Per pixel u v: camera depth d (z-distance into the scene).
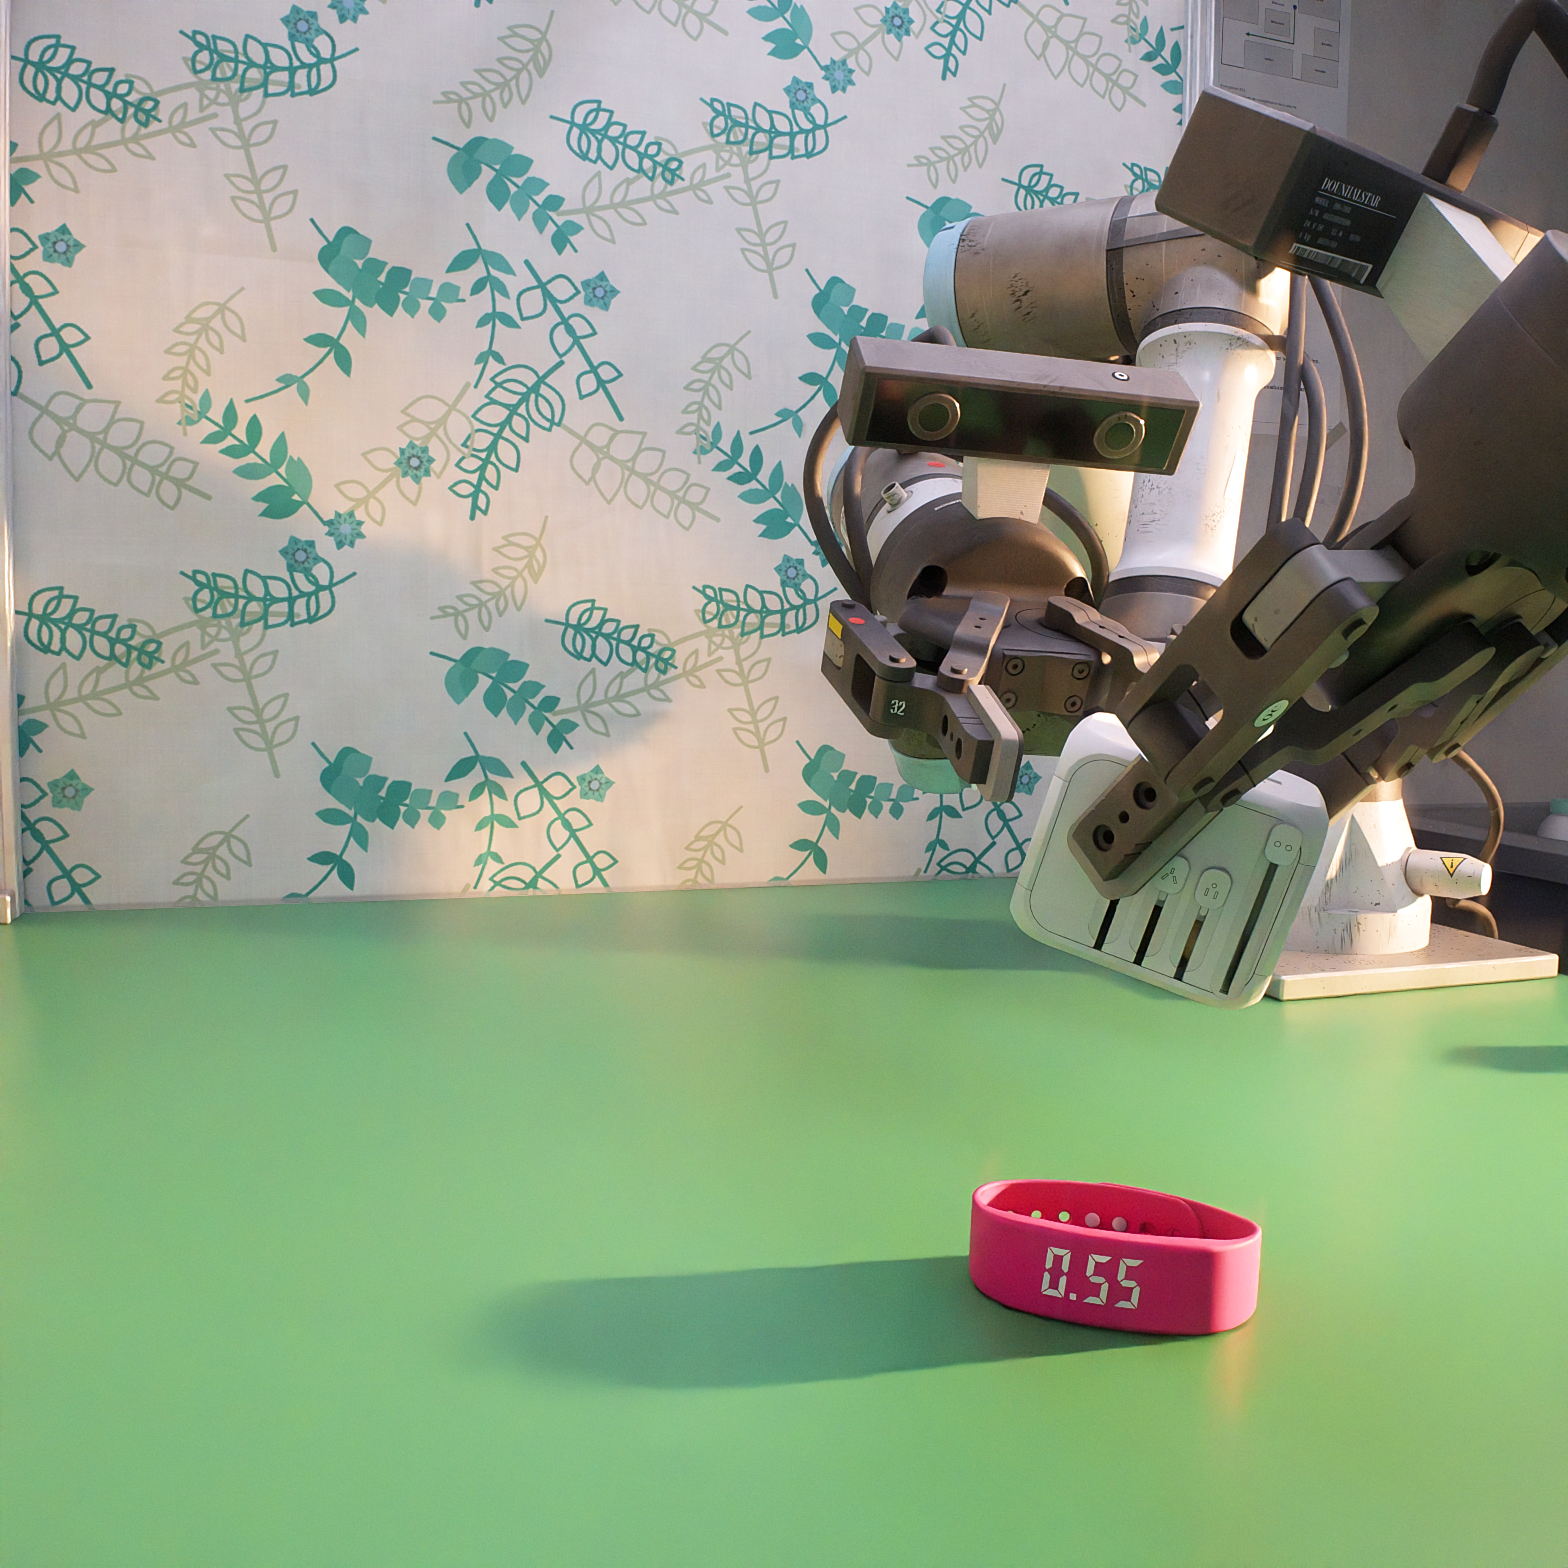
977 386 0.470
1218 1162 0.465
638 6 0.906
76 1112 0.488
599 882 0.957
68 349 0.819
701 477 0.952
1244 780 0.307
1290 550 0.266
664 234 0.927
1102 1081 0.553
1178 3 1.033
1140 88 1.029
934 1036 0.614
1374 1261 0.387
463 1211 0.413
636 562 0.943
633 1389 0.315
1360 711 0.296
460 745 0.918
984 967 0.751
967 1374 0.324
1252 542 1.775
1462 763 0.769
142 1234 0.389
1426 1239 0.402
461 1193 0.427
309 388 0.866
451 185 0.880
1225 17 1.690
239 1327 0.338
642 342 0.930
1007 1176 0.450
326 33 0.847
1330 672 0.305
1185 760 0.290
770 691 0.983
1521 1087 0.549
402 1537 0.258
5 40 0.776
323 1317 0.344
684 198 0.929
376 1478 0.277
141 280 0.828
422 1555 0.253
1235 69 1.701
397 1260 0.378
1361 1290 0.369
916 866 1.032
